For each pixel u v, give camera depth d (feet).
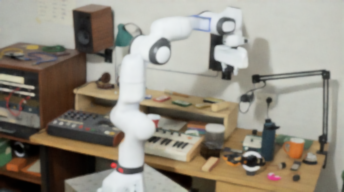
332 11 10.361
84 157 12.987
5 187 13.094
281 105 11.190
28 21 12.872
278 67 11.019
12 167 11.948
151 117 11.029
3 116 11.502
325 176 11.216
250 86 11.329
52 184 11.775
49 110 11.290
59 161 11.932
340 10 10.300
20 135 11.441
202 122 11.281
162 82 12.016
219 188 9.476
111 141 10.265
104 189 8.297
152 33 8.046
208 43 11.424
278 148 10.553
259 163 9.284
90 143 10.451
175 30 8.043
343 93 10.670
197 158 10.000
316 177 9.375
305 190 8.903
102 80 12.152
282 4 10.677
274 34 10.883
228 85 11.494
